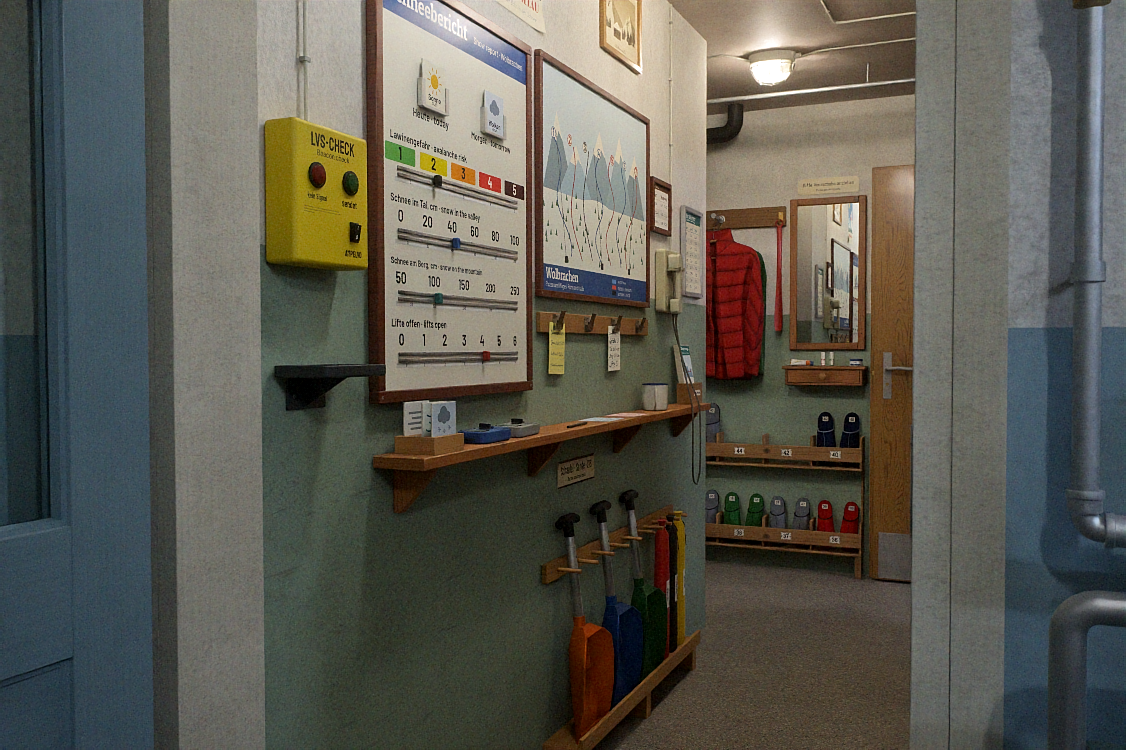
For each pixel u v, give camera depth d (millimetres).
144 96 1296
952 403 909
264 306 1591
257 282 1431
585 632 2622
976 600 899
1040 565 879
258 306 1433
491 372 2259
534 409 2516
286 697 1651
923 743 921
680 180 3633
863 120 4860
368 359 1854
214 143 1350
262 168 1584
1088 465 817
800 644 3763
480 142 2201
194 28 1315
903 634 3891
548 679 2612
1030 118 872
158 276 1295
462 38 2122
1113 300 850
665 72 3459
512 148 2344
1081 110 814
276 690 1628
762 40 3917
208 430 1345
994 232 884
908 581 4712
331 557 1758
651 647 3166
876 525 4765
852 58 4164
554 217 2591
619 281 3036
